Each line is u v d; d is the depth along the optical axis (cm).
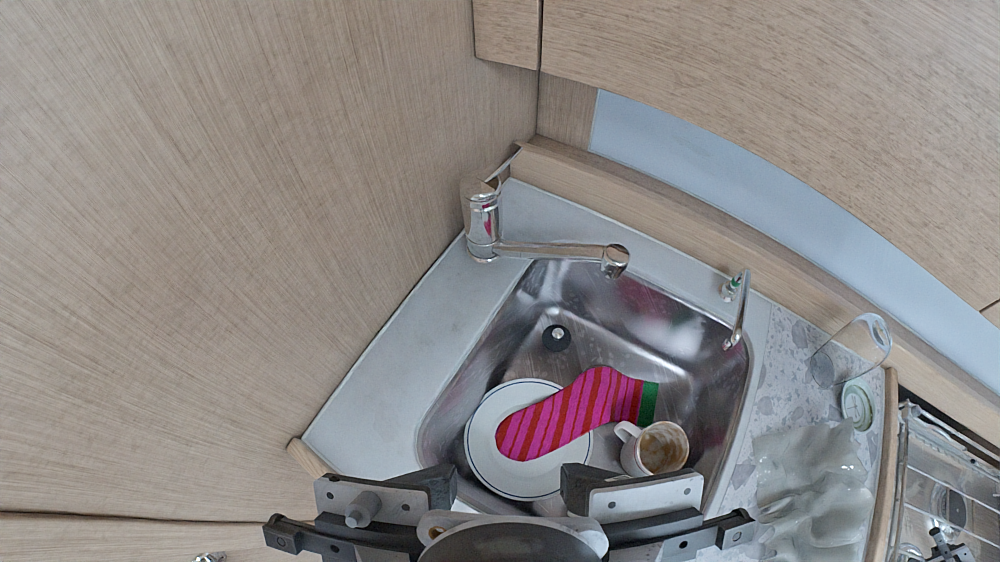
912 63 11.5
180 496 20.5
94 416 12.3
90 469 11.8
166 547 18.1
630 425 46.9
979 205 12.5
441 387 41.9
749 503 31.0
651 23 23.7
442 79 34.0
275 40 16.6
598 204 54.6
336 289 34.7
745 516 8.9
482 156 49.6
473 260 51.0
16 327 7.2
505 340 54.5
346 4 19.4
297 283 29.2
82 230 10.1
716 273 49.5
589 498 10.7
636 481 10.9
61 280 9.4
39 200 7.4
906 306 36.2
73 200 9.1
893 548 22.4
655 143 51.1
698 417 49.0
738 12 18.5
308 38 18.7
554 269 57.0
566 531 7.8
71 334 10.4
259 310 26.0
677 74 26.2
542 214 55.8
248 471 29.7
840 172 21.9
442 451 47.5
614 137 54.7
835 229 39.7
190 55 12.1
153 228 14.6
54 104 6.6
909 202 17.9
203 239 18.6
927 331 34.8
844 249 40.4
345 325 38.5
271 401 30.8
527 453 51.6
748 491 31.9
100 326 12.3
